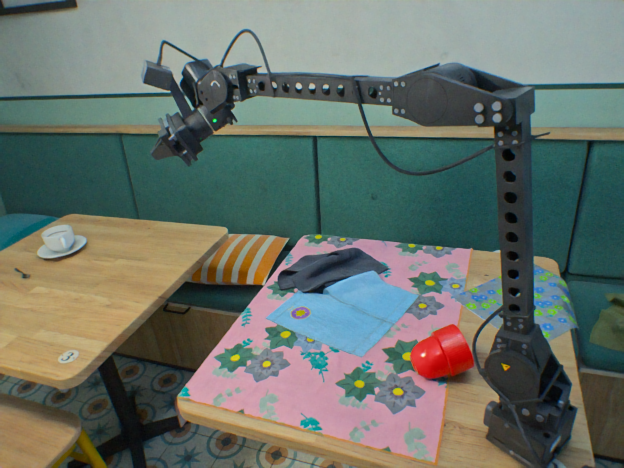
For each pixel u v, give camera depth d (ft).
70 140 6.696
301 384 2.799
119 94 6.274
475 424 2.443
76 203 7.177
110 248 4.660
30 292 4.026
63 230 4.723
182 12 5.412
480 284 3.572
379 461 2.300
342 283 3.529
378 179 5.331
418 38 4.700
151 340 6.193
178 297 5.516
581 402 2.508
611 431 4.404
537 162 4.676
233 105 2.931
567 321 3.097
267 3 5.037
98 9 5.762
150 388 6.241
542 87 4.534
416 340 3.062
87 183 6.924
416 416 2.518
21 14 6.186
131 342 6.374
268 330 3.285
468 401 2.582
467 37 4.546
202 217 6.435
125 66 6.029
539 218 4.891
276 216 6.011
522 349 2.025
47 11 6.026
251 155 5.773
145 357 6.433
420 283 3.648
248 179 5.929
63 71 6.406
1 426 3.916
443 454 2.302
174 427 5.528
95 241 4.836
